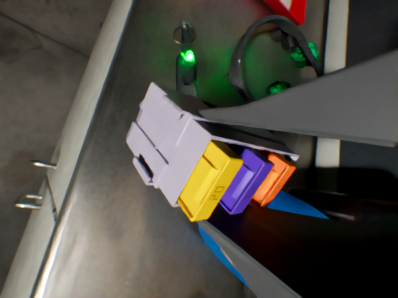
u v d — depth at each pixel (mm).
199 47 261
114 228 191
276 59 355
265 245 85
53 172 467
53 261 164
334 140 382
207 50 268
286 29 314
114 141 196
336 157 371
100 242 184
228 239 86
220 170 76
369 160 329
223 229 91
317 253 84
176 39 243
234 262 84
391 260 87
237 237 87
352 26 417
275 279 71
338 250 87
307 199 289
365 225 109
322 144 396
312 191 296
